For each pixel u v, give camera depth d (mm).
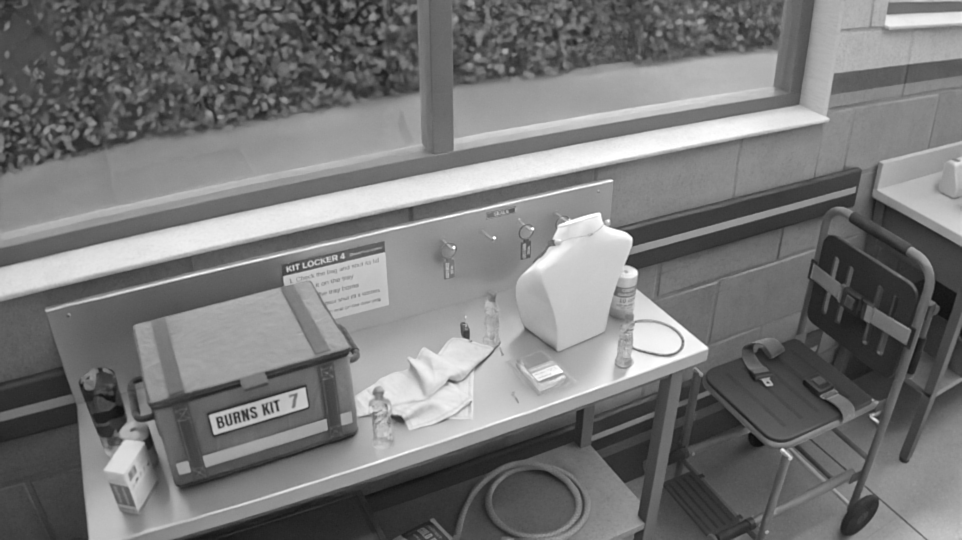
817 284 2149
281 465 1282
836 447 2519
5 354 1323
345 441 1337
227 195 1511
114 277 1368
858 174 2219
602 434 2189
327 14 5525
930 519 2214
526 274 1471
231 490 1228
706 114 1995
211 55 5268
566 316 1530
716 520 2057
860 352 2040
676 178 1909
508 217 1669
